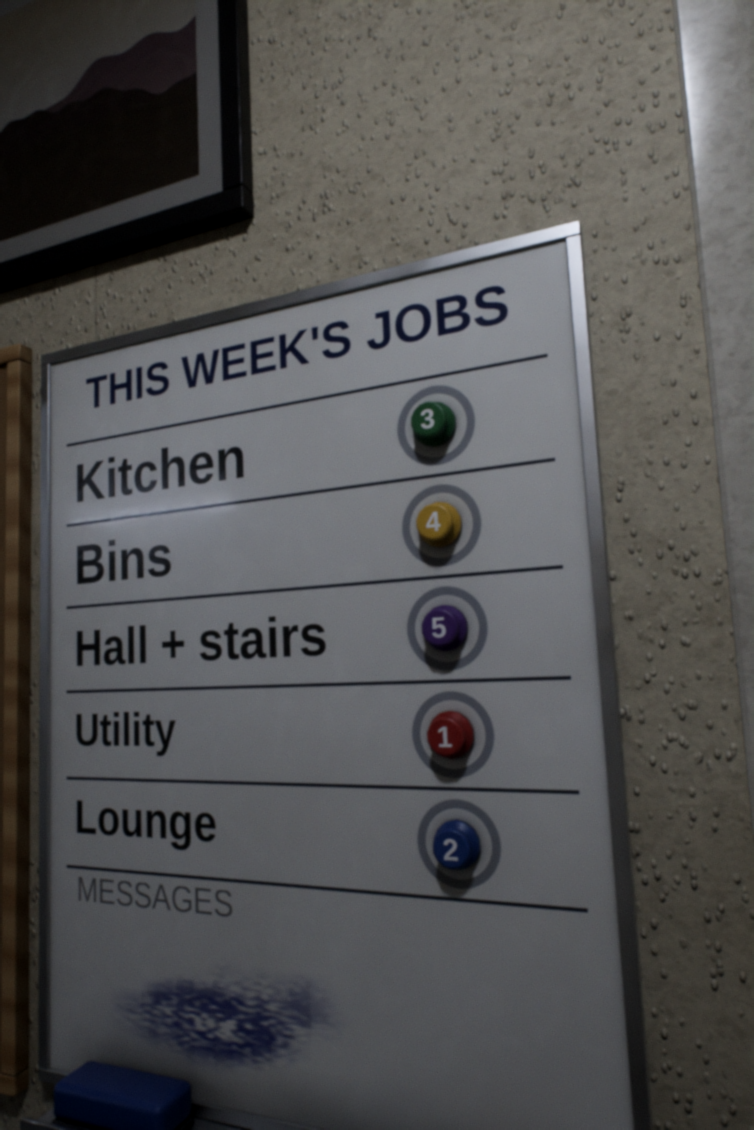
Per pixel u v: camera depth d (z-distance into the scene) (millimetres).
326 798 551
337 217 603
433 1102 502
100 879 622
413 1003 513
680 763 473
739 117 479
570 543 499
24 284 726
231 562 599
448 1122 497
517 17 558
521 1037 484
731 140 479
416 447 547
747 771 451
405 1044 513
